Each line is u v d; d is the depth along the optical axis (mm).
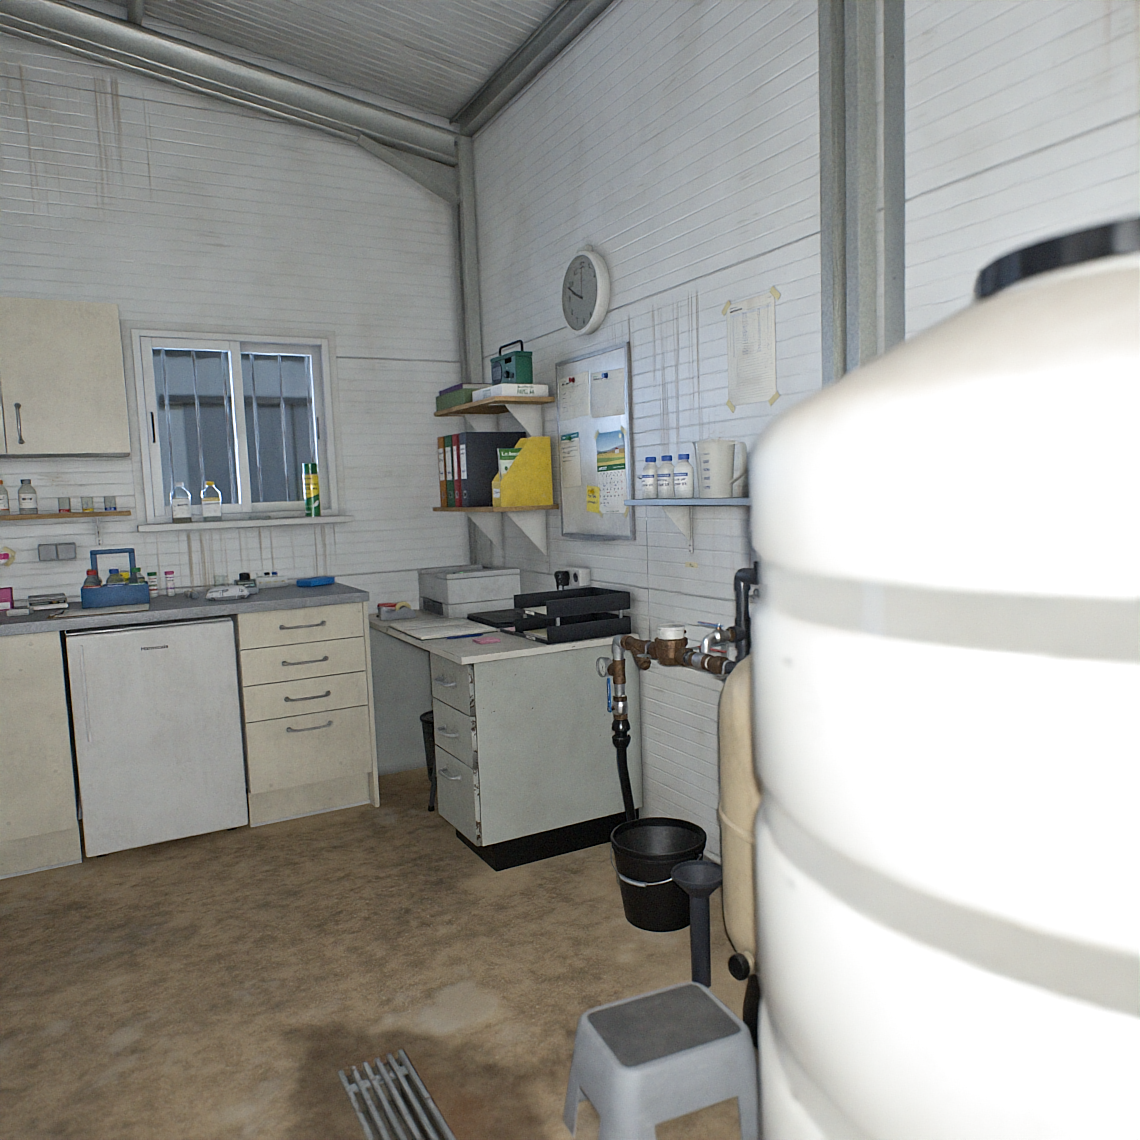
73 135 3467
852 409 901
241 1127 1810
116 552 3422
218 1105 1878
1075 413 716
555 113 3429
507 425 4036
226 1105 1877
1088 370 729
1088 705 725
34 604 3302
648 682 3168
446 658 3054
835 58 2186
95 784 3121
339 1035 2107
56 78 3427
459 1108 1842
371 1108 1853
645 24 2873
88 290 3527
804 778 993
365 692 3594
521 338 3841
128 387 3617
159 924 2697
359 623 3563
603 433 3283
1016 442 744
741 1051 1684
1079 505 716
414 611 4030
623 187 3060
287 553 3971
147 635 3171
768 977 1144
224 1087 1935
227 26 3590
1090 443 707
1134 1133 737
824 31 2141
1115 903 728
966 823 805
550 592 3313
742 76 2492
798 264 2360
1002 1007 796
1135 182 1607
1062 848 749
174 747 3239
